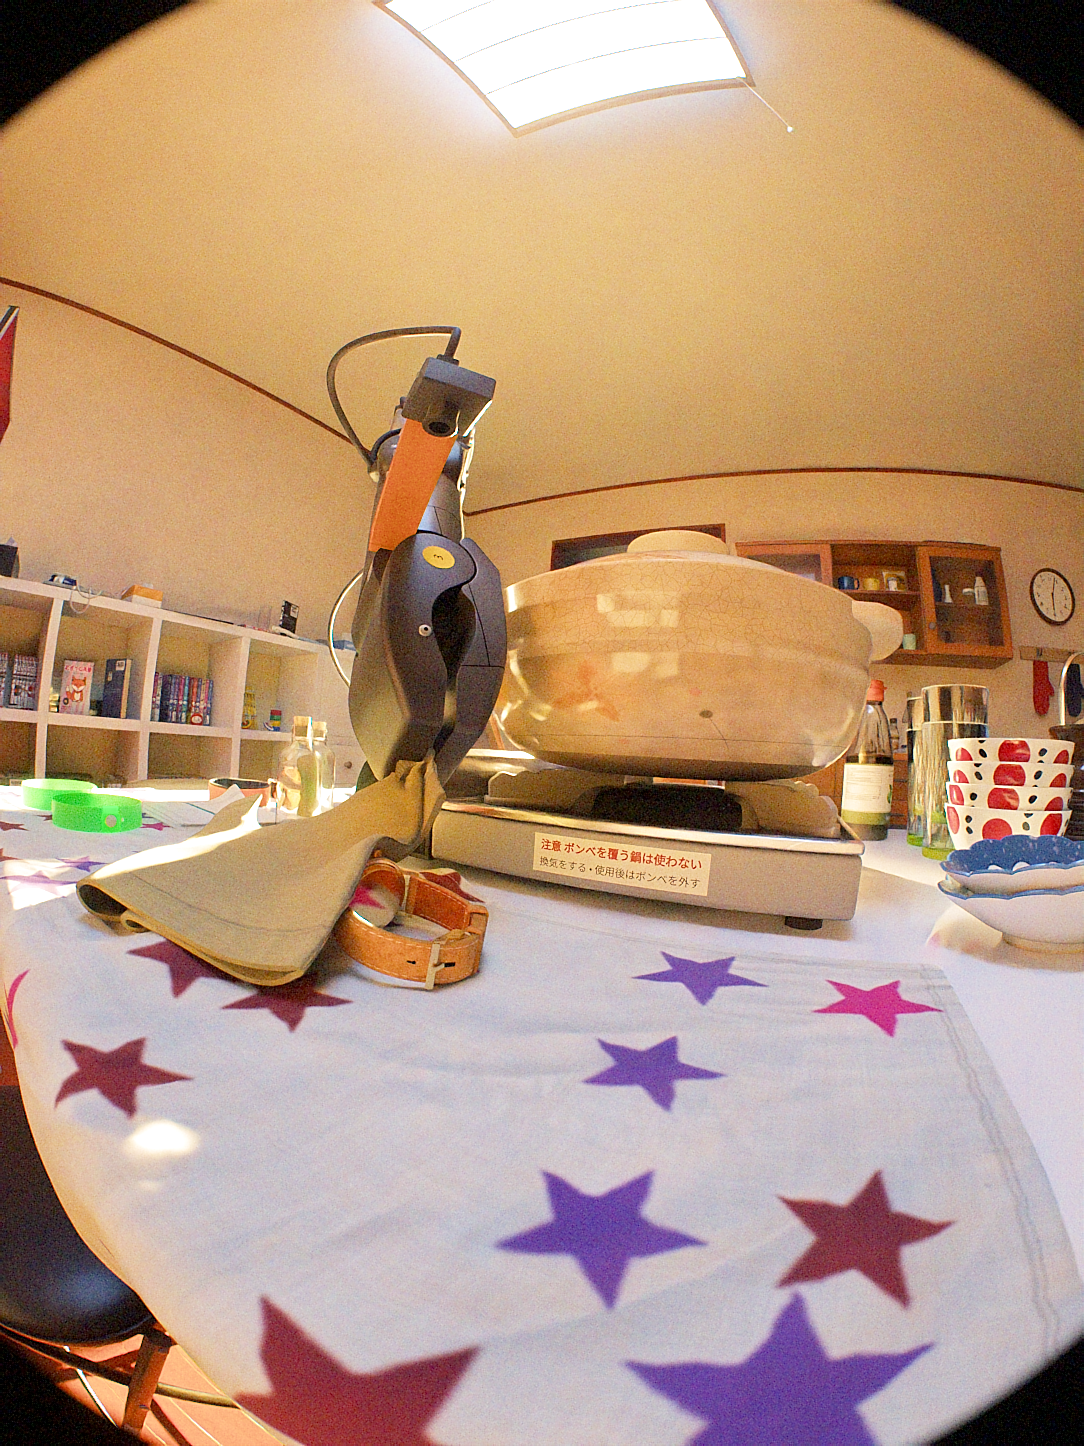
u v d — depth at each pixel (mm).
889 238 747
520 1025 139
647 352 1640
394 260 1163
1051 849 191
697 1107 97
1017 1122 56
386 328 1525
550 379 1879
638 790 332
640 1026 141
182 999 116
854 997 147
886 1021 125
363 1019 131
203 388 1544
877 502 2106
